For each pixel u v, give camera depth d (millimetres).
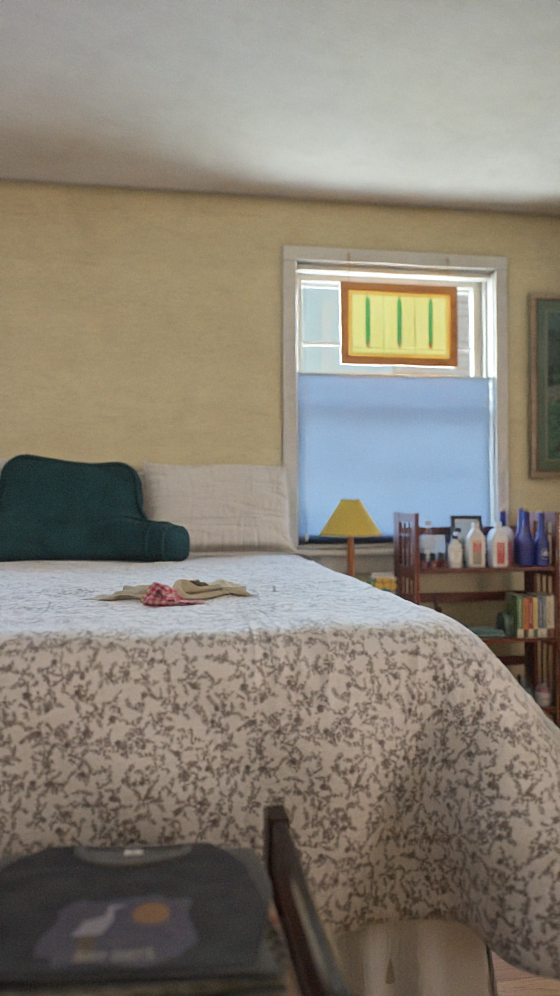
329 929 1109
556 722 3092
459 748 1134
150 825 1078
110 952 696
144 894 805
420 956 1177
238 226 3257
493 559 3056
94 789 1067
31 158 2901
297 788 1106
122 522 2549
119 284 3168
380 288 3320
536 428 3450
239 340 3251
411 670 1162
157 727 1087
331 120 2621
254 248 3268
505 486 3431
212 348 3231
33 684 1065
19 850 1052
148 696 1089
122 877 840
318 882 1100
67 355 3129
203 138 2747
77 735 1060
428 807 1159
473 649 1203
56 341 3122
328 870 1105
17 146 2803
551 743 1150
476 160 2934
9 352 3090
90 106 2521
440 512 3416
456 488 3433
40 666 1080
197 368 3219
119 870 864
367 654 1162
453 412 3433
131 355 3173
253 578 1940
